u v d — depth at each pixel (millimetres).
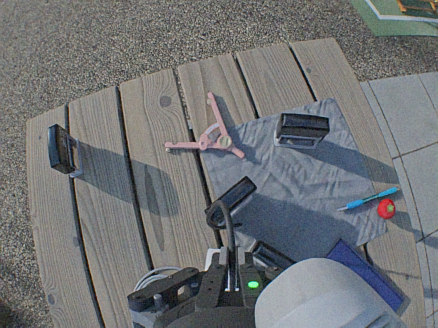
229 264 232
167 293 167
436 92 1309
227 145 464
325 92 499
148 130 497
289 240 438
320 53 522
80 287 434
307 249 433
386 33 1418
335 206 447
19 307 1131
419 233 1125
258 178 466
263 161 472
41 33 1574
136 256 445
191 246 445
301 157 470
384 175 455
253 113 496
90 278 447
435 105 1288
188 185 470
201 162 482
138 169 481
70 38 1525
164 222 457
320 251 431
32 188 484
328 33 1426
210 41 1436
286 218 447
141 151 488
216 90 510
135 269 440
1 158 1347
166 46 1444
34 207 474
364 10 1470
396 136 1254
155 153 486
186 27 1472
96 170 485
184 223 455
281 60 520
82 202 472
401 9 1451
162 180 474
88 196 474
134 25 1504
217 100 504
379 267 416
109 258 446
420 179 1191
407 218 432
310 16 1464
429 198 1163
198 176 472
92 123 508
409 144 1240
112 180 478
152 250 446
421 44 1405
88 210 468
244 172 469
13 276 1175
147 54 1438
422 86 1322
